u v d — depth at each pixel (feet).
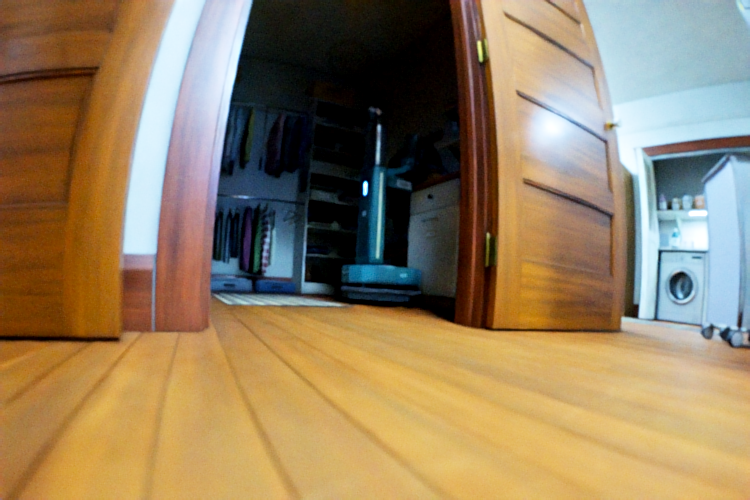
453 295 6.521
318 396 1.157
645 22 4.991
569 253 3.683
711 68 4.968
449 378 1.471
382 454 0.757
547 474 0.629
